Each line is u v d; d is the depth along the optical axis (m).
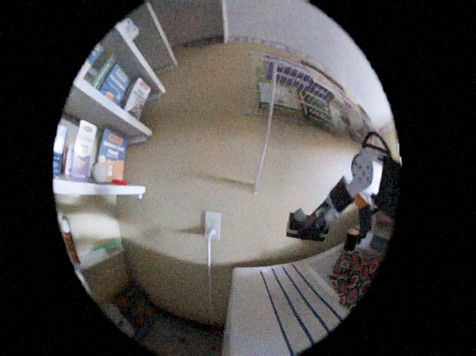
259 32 0.486
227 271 0.427
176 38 0.522
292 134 0.464
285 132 0.467
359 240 0.189
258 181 0.456
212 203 0.460
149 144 0.506
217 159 0.474
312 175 0.441
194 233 0.453
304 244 0.412
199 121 0.496
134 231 0.470
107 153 0.319
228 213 0.452
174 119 0.507
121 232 0.476
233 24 0.437
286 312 0.114
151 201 0.478
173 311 0.400
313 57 0.505
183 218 0.461
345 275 0.103
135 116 0.385
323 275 0.183
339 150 0.437
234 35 0.567
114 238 0.414
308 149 0.453
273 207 0.443
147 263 0.448
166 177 0.482
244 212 0.449
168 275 0.437
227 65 0.526
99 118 0.211
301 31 0.282
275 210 0.441
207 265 0.435
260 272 0.309
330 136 0.449
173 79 0.543
